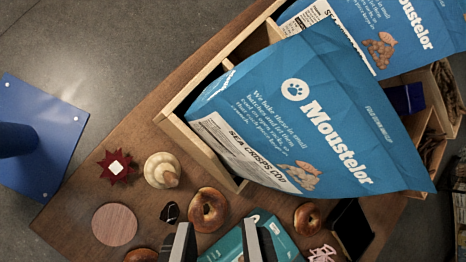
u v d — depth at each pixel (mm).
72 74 1053
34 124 978
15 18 921
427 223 2271
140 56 1175
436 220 2370
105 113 1119
